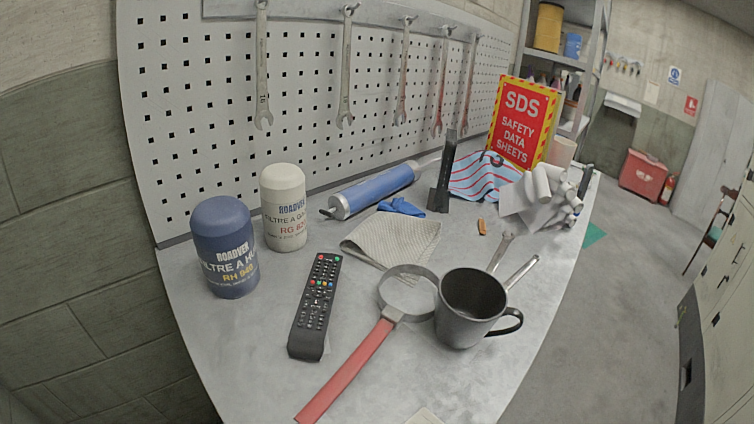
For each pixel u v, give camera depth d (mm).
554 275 509
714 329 695
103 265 386
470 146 1161
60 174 290
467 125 1053
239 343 338
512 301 450
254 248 417
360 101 702
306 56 549
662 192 2839
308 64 560
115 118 345
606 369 1020
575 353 1147
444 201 674
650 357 1003
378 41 666
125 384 456
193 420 665
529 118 879
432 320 413
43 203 271
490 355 356
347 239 525
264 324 374
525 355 352
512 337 383
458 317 327
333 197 612
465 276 409
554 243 607
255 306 400
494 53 1127
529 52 1304
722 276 827
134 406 482
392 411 282
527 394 983
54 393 277
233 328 357
